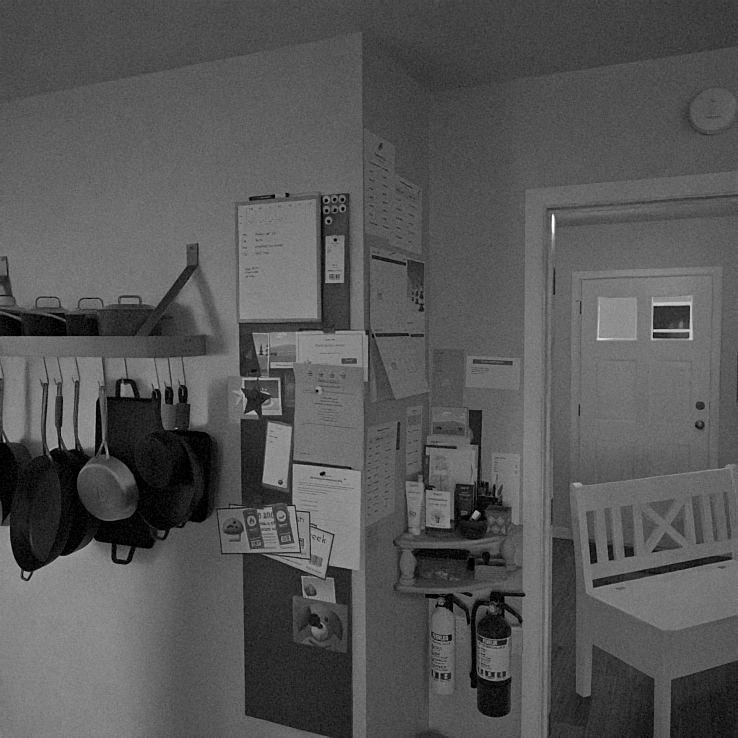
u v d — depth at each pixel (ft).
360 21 5.942
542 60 6.824
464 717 7.979
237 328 6.857
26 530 7.336
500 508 7.358
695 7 5.714
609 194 6.985
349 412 6.366
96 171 7.474
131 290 7.371
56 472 7.158
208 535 7.142
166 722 7.510
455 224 7.698
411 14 5.815
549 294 7.493
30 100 7.805
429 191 7.797
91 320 7.008
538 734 7.609
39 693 8.282
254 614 6.918
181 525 6.691
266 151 6.612
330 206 6.329
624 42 6.405
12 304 8.100
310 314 6.430
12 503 7.349
